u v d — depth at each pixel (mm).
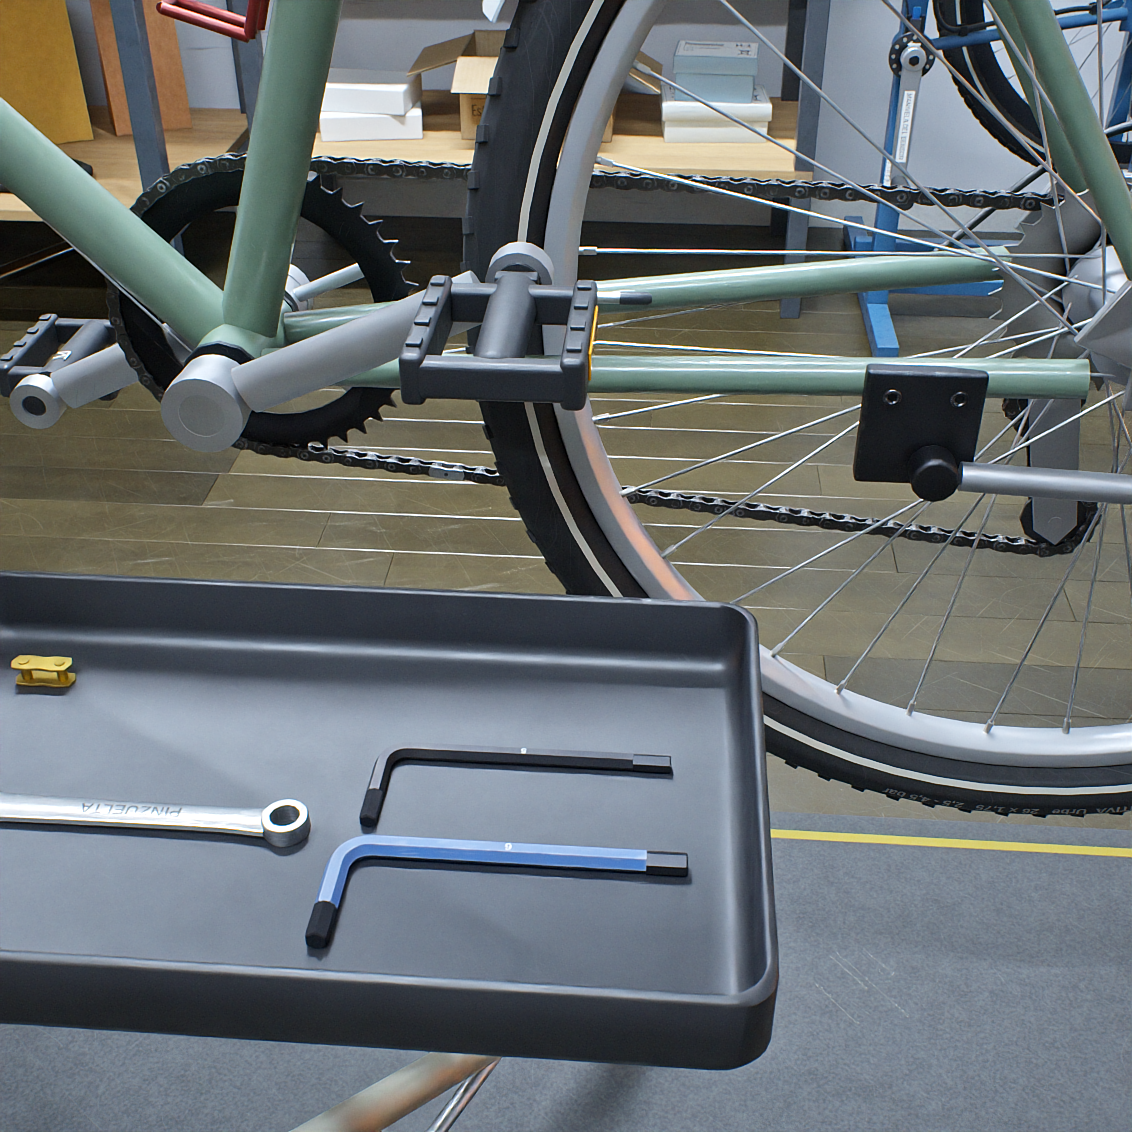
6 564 1627
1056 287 704
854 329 2174
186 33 2450
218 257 2427
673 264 2399
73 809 422
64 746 452
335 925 389
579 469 732
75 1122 1012
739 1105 1024
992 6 650
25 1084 1039
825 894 1195
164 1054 1061
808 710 811
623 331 2168
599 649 486
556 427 720
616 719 463
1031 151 652
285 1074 1046
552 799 431
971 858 1230
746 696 449
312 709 467
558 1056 352
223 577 1604
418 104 2226
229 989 347
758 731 419
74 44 2476
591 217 2573
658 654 485
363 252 734
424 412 1944
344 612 486
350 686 478
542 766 444
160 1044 1068
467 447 1860
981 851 1237
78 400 820
